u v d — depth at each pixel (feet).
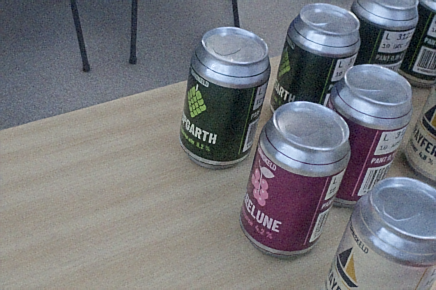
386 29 2.151
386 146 1.771
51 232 1.707
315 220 1.654
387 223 1.365
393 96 1.748
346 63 2.001
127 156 1.969
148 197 1.854
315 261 1.766
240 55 1.789
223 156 1.920
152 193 1.868
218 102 1.802
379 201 1.428
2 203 1.757
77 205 1.791
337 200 1.893
